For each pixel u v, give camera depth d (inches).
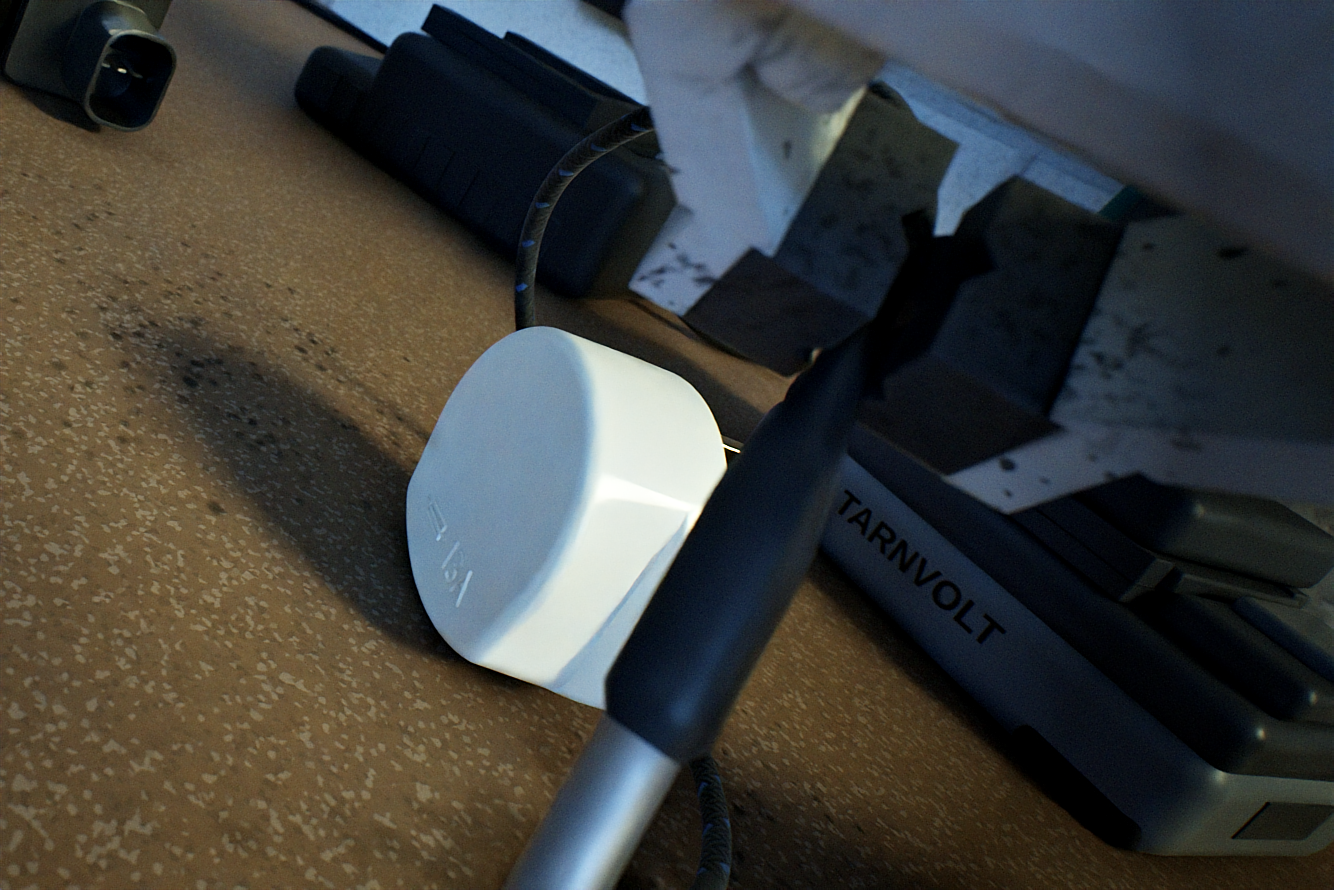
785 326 3.41
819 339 3.36
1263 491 2.70
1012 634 9.21
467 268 14.18
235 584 6.42
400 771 5.68
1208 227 3.04
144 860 4.57
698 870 5.64
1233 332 2.78
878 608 10.37
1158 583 8.86
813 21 2.42
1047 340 3.11
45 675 5.19
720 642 3.00
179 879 4.56
